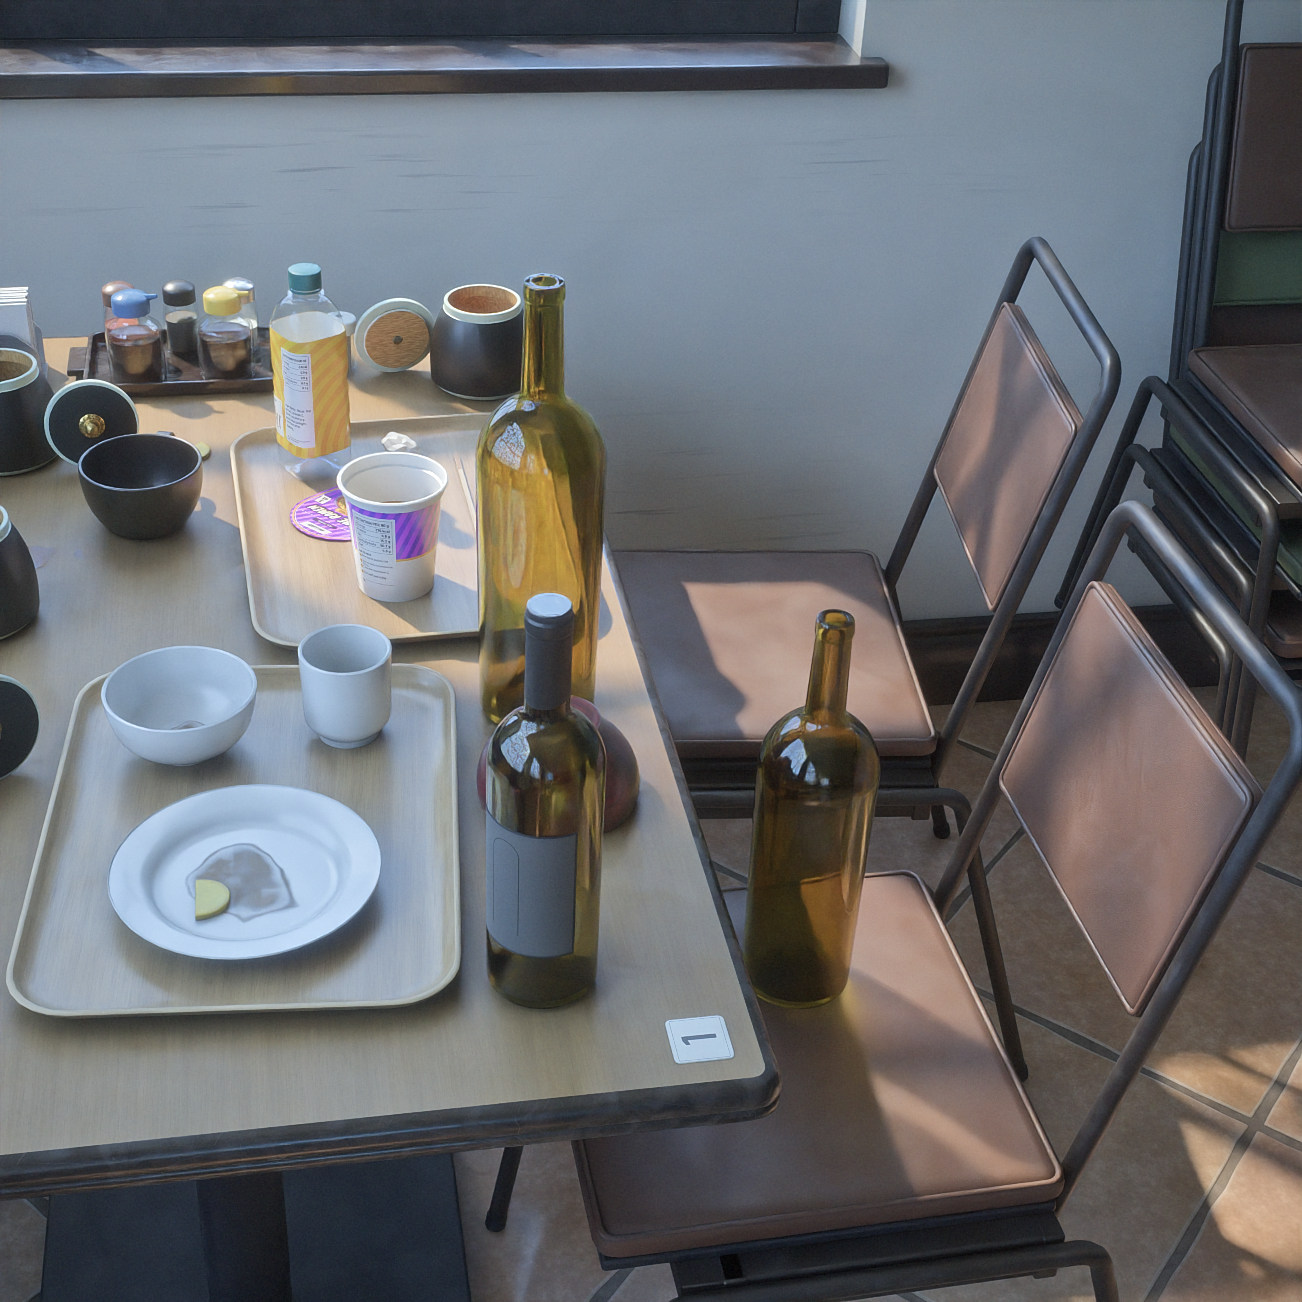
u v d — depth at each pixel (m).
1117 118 2.459
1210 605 1.495
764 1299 1.501
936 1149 1.564
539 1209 2.091
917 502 2.288
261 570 1.757
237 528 1.828
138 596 1.724
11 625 1.648
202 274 2.357
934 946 1.769
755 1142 1.562
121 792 1.488
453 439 1.985
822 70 2.324
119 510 1.759
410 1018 1.309
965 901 2.541
